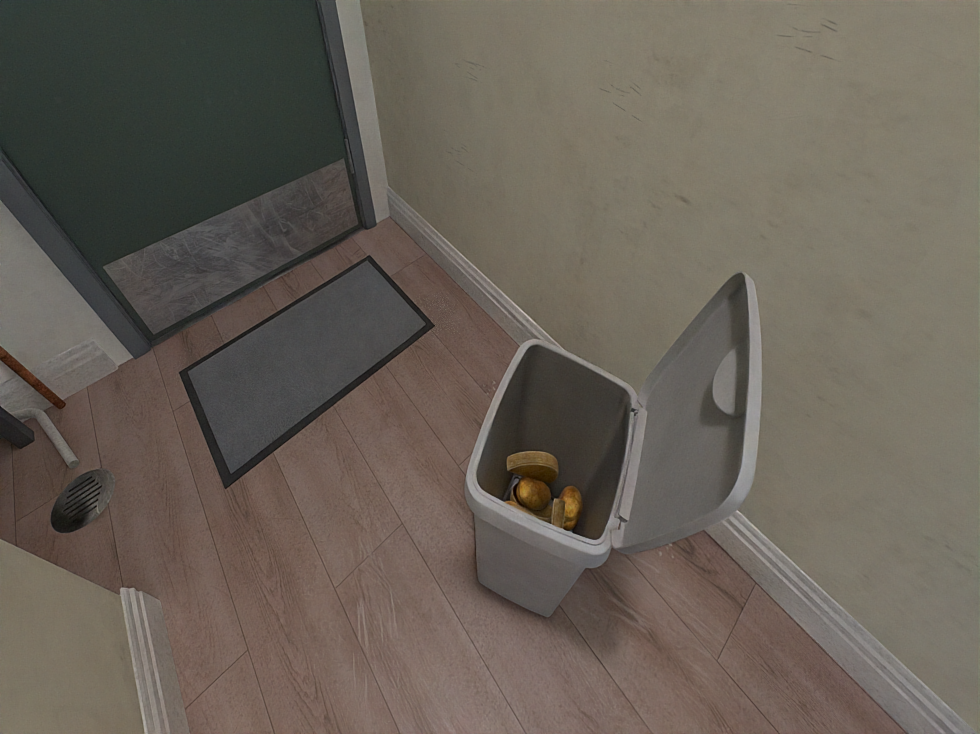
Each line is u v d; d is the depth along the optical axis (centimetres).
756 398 35.6
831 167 50.6
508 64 85.3
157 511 97.6
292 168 131.0
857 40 44.5
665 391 57.7
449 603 86.0
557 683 78.0
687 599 86.0
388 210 165.4
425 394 116.4
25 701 49.5
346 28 122.0
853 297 54.3
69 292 106.5
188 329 131.6
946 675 65.1
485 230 117.8
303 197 138.1
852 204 50.5
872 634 72.5
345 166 143.2
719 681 78.0
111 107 95.4
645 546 43.2
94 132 95.5
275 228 136.6
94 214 102.6
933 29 40.1
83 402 115.7
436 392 116.8
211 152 113.5
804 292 58.7
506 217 107.4
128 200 105.9
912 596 64.2
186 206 115.6
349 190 148.9
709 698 76.5
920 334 50.4
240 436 108.3
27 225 94.1
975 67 39.1
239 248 131.5
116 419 112.4
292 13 111.0
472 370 121.3
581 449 81.2
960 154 42.0
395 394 116.5
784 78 50.7
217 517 96.7
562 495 86.5
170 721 70.7
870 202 49.1
